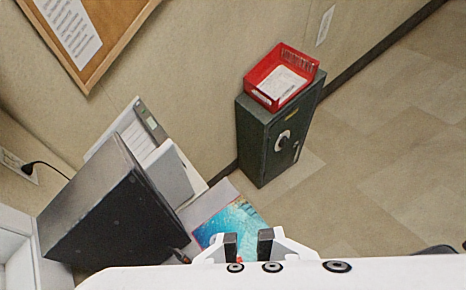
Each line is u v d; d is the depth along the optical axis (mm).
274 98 858
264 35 800
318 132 1219
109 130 626
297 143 1075
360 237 1013
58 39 568
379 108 1090
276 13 756
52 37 560
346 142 1133
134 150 598
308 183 1185
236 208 589
